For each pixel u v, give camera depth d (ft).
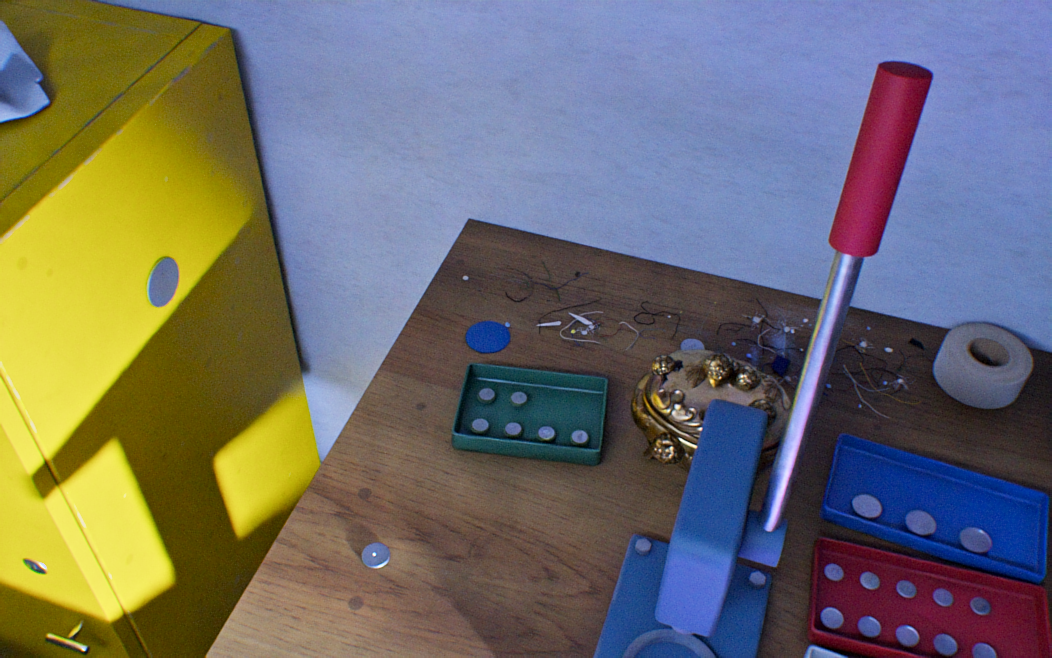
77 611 4.141
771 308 3.873
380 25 3.732
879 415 3.508
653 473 3.323
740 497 2.246
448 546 3.120
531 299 3.892
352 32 3.795
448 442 3.402
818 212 3.659
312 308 4.995
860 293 3.842
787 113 3.433
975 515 3.212
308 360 5.301
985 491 3.277
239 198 4.233
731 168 3.654
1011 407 3.541
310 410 5.614
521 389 3.558
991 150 3.284
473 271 3.999
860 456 3.370
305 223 4.593
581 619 2.954
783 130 3.482
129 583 4.143
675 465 3.347
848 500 3.246
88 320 3.475
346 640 2.899
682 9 3.304
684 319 3.826
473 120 3.888
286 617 2.946
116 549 3.989
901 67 1.709
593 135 3.753
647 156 3.738
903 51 3.159
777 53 3.299
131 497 4.001
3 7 3.959
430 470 3.321
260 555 5.314
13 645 4.736
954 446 3.417
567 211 4.041
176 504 4.351
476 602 2.988
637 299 3.899
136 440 3.937
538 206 4.073
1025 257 3.508
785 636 2.924
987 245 3.525
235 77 3.981
